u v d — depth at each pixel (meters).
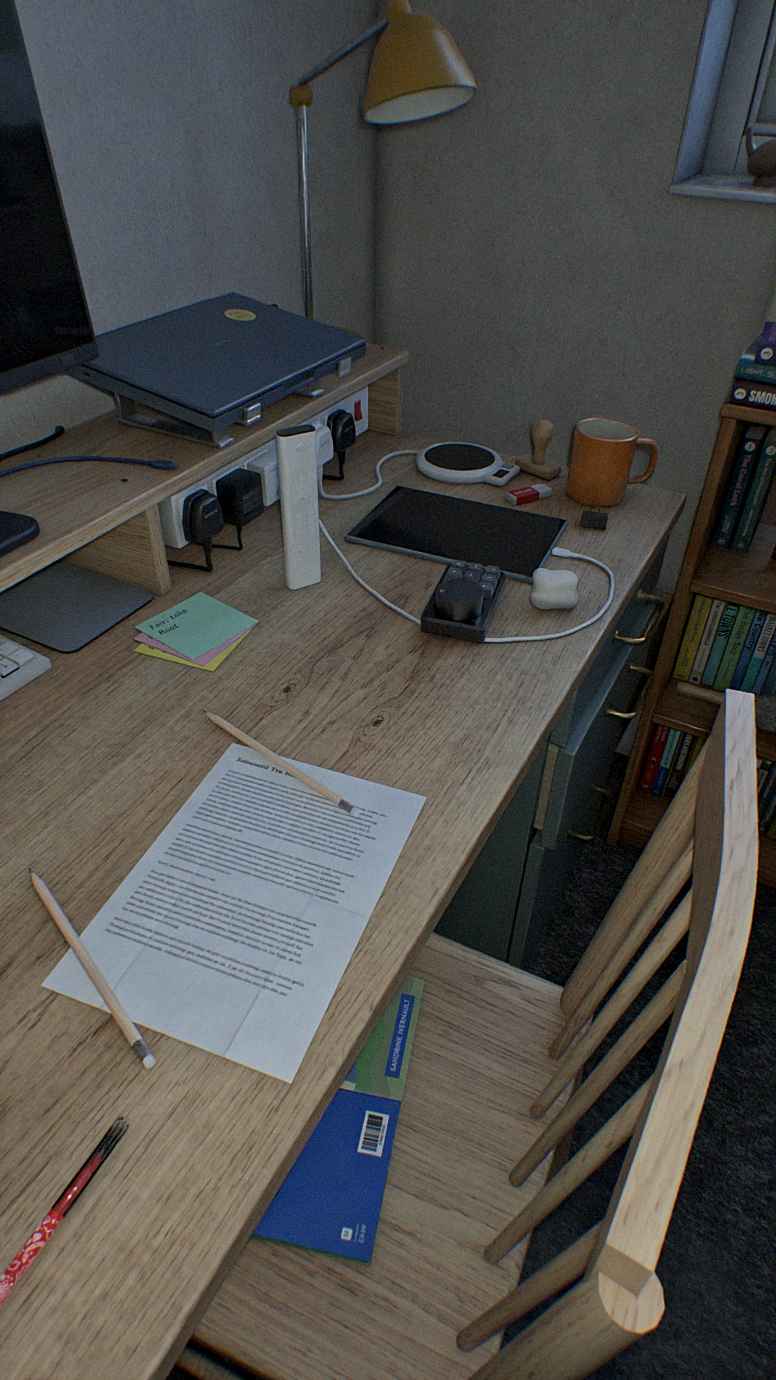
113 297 1.005
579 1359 0.342
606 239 1.303
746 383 1.054
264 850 0.623
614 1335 0.313
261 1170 0.448
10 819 0.643
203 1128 0.465
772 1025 1.323
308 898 0.589
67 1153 0.453
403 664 0.814
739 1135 1.188
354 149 1.339
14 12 0.659
